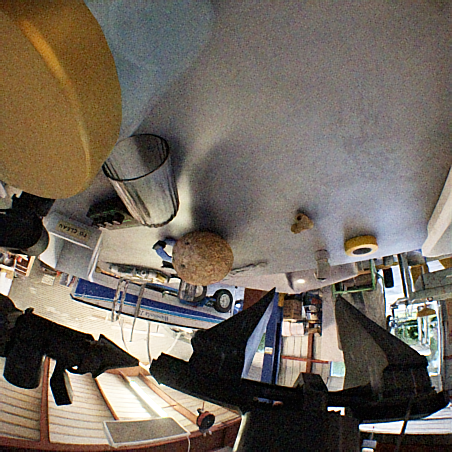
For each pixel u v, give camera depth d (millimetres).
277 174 207
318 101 124
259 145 175
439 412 1522
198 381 88
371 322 93
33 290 4556
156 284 3710
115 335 6250
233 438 2824
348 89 108
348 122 133
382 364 63
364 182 190
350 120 131
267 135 163
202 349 90
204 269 290
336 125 139
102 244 550
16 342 150
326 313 3564
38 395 2154
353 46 79
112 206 272
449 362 2681
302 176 203
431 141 117
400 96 96
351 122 132
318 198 232
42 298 4725
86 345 229
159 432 1853
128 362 258
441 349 2992
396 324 6312
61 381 174
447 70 59
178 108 147
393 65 78
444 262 1648
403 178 168
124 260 695
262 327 117
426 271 2092
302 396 62
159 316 3687
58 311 5012
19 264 3666
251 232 342
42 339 178
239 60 106
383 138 135
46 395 2323
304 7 65
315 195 228
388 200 206
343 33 73
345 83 105
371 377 67
